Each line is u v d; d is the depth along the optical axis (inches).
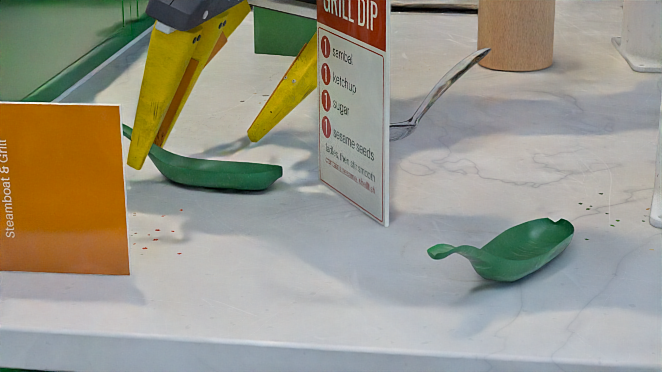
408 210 32.67
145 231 31.38
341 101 32.73
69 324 26.39
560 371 24.84
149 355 26.02
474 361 25.03
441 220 31.98
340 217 32.23
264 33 48.65
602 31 52.54
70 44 43.89
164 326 26.28
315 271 28.96
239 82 45.00
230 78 45.54
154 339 25.89
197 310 27.01
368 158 31.76
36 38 40.77
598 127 39.55
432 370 25.22
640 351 25.06
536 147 37.65
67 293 27.88
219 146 37.92
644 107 41.67
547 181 34.75
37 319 26.62
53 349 26.30
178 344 25.84
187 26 30.98
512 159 36.58
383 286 28.14
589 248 30.16
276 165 34.46
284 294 27.77
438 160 36.54
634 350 25.11
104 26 47.41
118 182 27.96
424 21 54.56
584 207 32.80
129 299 27.56
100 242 28.47
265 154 37.16
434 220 31.98
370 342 25.53
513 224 31.69
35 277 28.72
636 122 40.04
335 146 33.48
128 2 50.18
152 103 33.06
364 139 31.82
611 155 36.88
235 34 52.36
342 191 33.48
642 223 31.69
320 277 28.64
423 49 49.63
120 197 28.07
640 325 26.18
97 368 26.29
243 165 34.93
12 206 28.41
